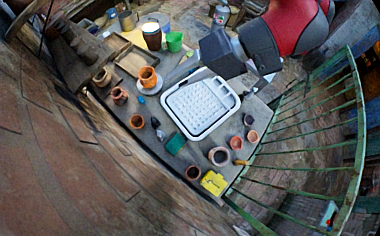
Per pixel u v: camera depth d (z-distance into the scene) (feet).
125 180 0.695
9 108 0.199
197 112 2.276
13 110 0.220
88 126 0.908
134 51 2.829
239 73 0.841
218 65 0.744
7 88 0.211
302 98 5.878
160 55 2.835
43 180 0.215
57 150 0.373
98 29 3.914
